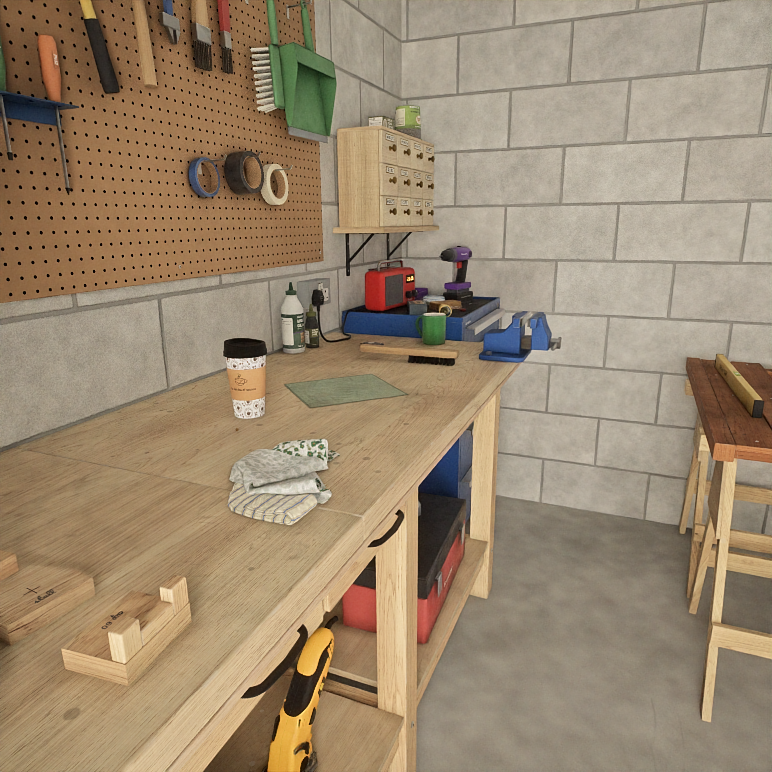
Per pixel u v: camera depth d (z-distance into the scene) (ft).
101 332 4.012
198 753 2.023
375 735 4.123
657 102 7.207
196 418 3.974
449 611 5.427
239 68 4.949
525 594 6.883
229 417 3.989
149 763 1.494
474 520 6.611
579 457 8.684
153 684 1.682
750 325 7.413
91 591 2.072
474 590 6.839
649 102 7.239
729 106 6.939
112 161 3.865
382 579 4.047
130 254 4.075
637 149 7.414
